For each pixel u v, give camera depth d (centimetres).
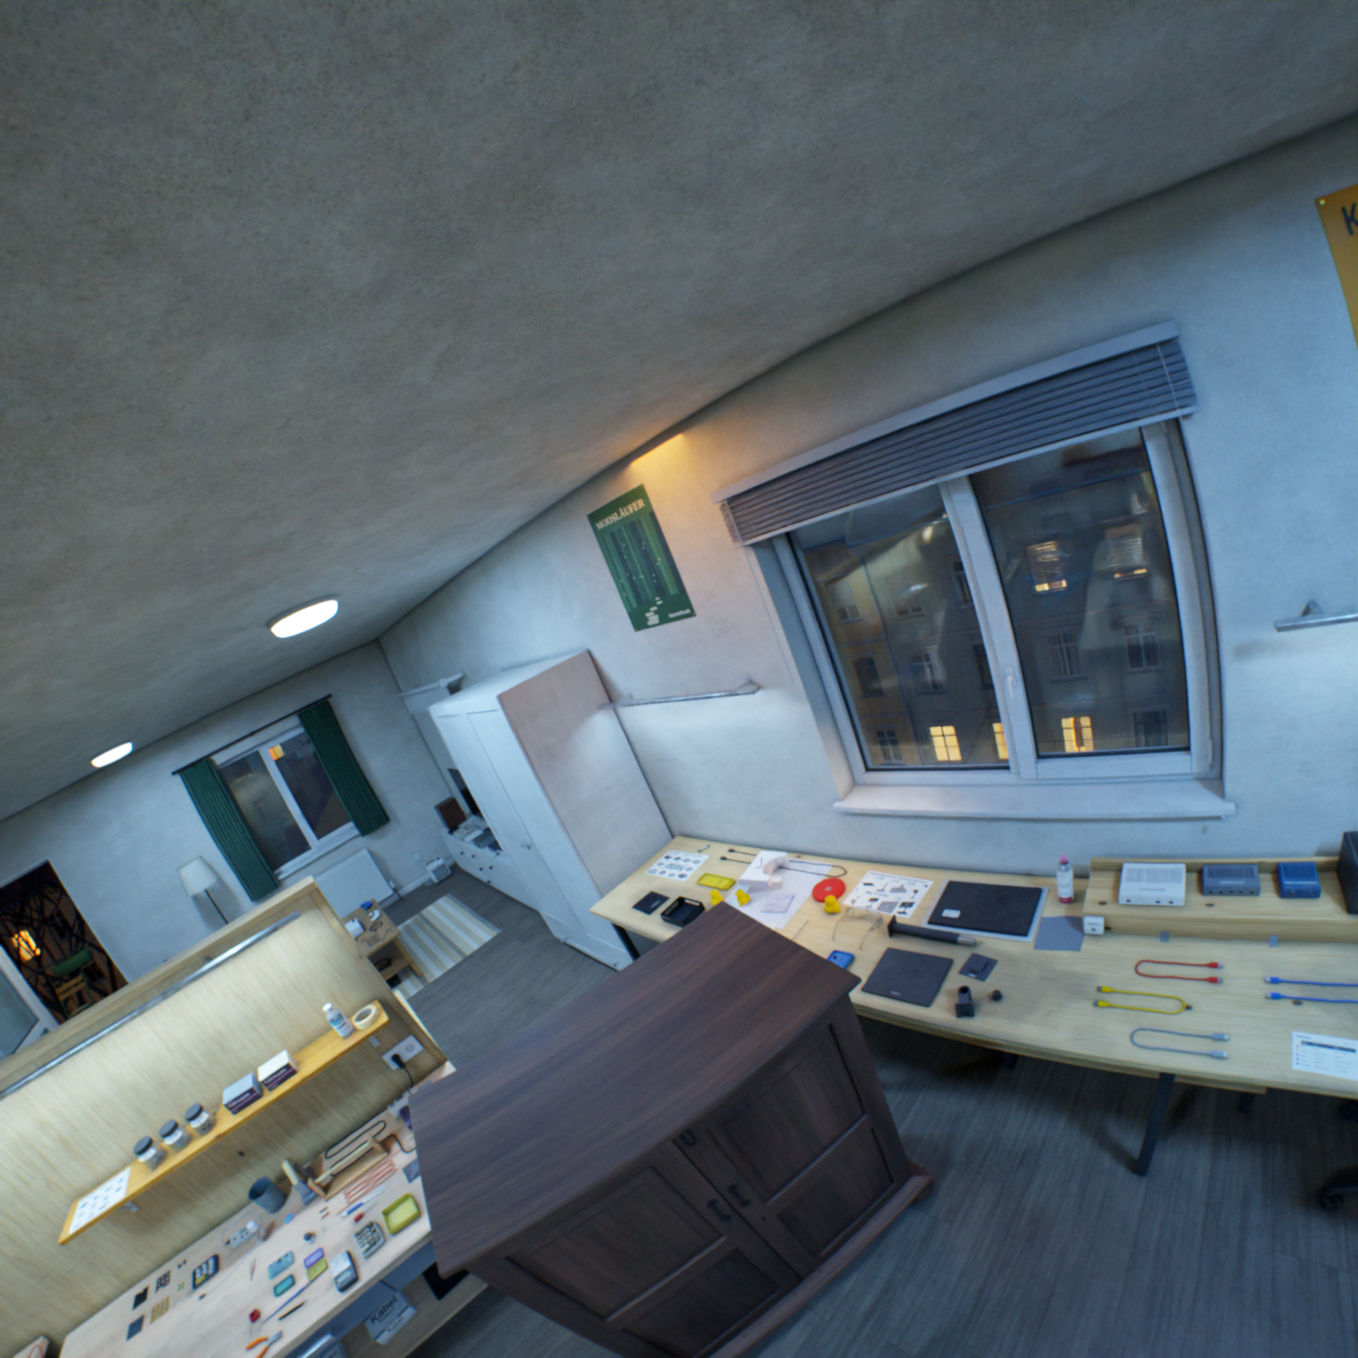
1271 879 100.6
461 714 295.3
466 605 370.1
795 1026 99.5
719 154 49.7
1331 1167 70.3
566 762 273.0
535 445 150.5
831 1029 108.1
